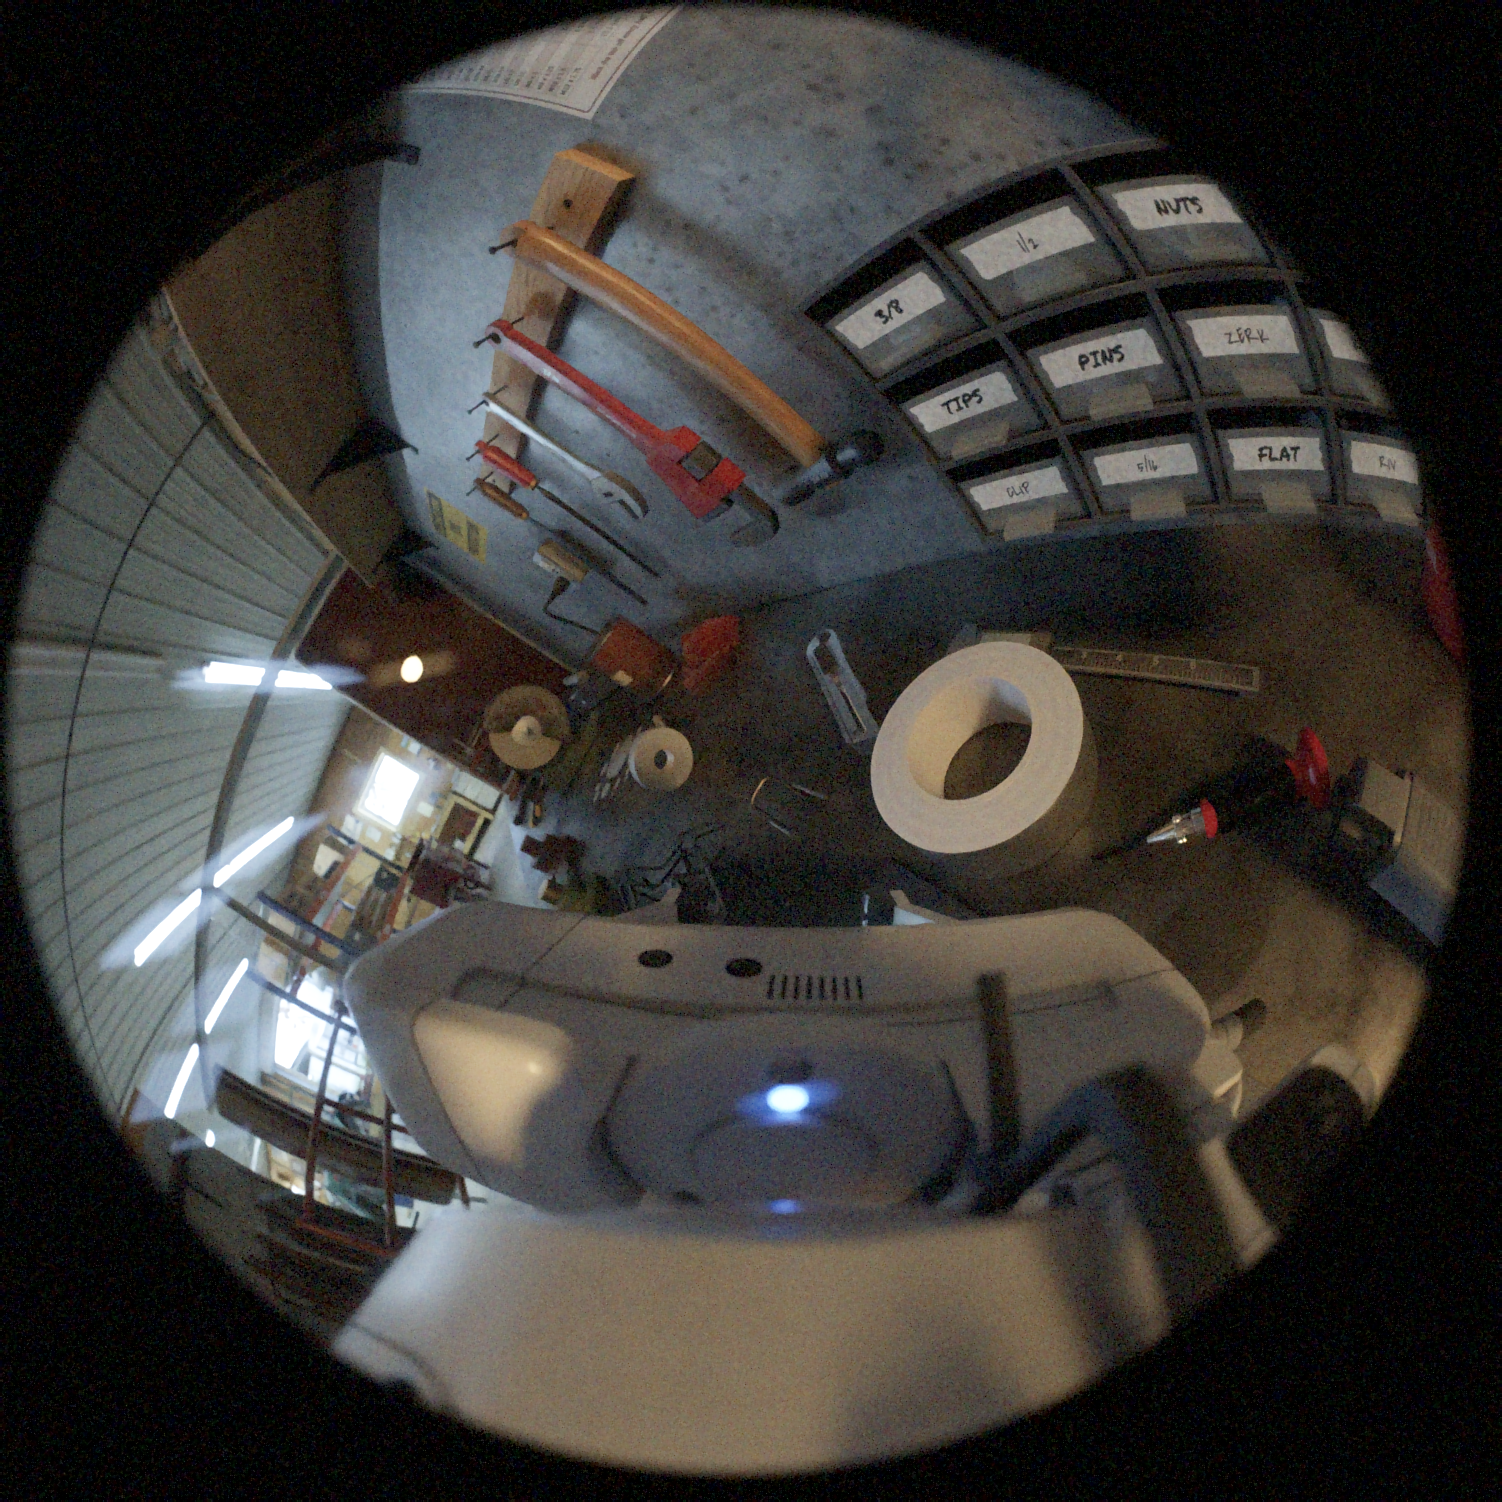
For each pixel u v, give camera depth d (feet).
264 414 0.864
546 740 2.785
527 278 0.724
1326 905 0.204
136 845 3.411
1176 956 0.405
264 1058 14.440
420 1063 0.170
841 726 1.171
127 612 2.114
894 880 0.889
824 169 0.345
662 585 2.498
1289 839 0.307
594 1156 0.177
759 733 1.594
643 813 1.969
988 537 0.592
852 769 1.167
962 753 0.927
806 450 0.940
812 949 0.338
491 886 16.448
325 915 12.820
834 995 0.272
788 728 1.478
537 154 0.322
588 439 1.498
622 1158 0.191
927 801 0.747
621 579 2.671
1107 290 0.171
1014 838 0.603
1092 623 0.786
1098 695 0.717
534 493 2.079
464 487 2.314
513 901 13.090
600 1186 0.170
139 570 2.103
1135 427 0.363
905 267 0.370
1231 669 0.467
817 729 1.362
